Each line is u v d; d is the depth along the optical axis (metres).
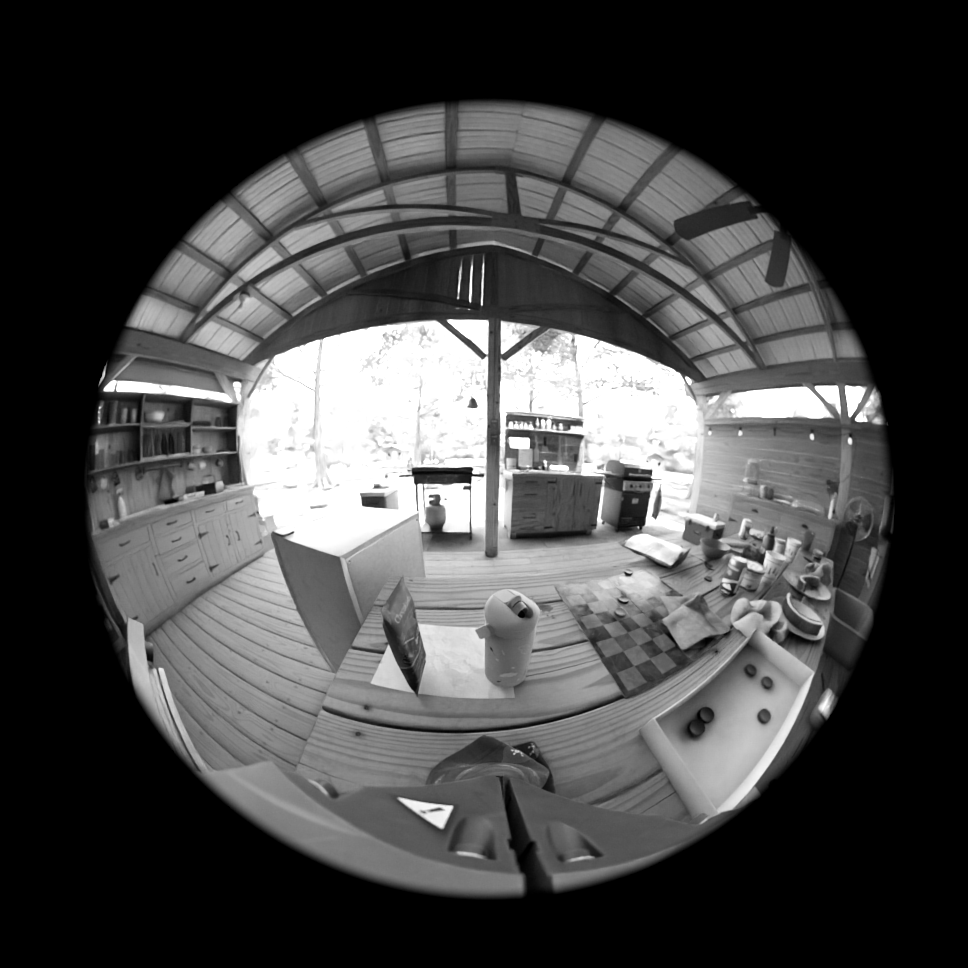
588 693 0.226
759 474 1.360
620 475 2.819
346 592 0.487
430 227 0.581
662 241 0.596
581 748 0.137
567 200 0.623
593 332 1.897
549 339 10.606
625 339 1.971
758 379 1.060
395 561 0.731
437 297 1.663
